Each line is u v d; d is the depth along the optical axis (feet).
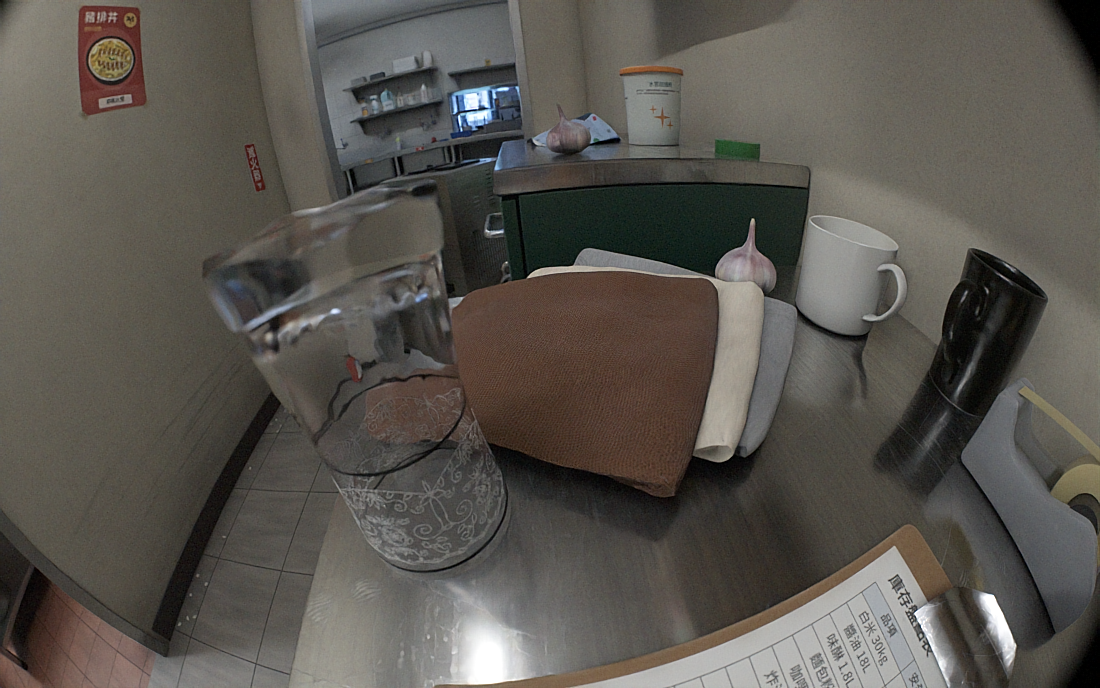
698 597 0.383
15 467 0.736
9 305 0.798
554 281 0.946
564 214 1.244
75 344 1.562
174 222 2.832
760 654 0.291
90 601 1.060
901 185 0.713
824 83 0.888
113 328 2.036
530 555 0.472
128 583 1.583
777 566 0.387
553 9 3.979
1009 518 0.226
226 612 2.194
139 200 2.250
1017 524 0.202
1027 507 0.187
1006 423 0.274
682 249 1.332
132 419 2.190
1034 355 0.311
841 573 0.336
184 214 2.982
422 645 0.368
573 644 0.361
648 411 0.520
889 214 0.802
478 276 6.774
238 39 3.201
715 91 1.670
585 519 0.510
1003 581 0.169
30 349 1.043
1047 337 0.264
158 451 2.466
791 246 1.326
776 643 0.295
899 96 0.583
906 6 0.363
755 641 0.306
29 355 1.030
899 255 0.797
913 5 0.336
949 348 0.460
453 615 0.404
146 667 1.386
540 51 4.366
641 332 0.705
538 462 0.611
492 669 0.341
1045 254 0.240
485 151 13.655
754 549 0.418
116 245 2.020
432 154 11.762
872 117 0.734
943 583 0.242
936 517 0.335
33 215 0.938
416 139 13.068
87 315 1.708
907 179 0.680
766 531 0.435
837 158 0.975
